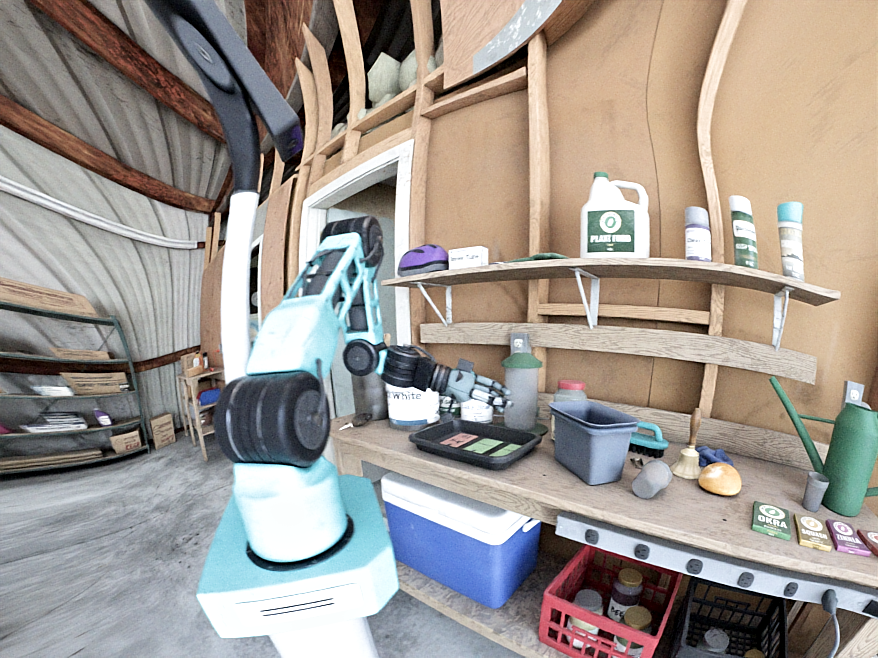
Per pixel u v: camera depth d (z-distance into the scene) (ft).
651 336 3.121
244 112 1.042
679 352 3.020
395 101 3.690
